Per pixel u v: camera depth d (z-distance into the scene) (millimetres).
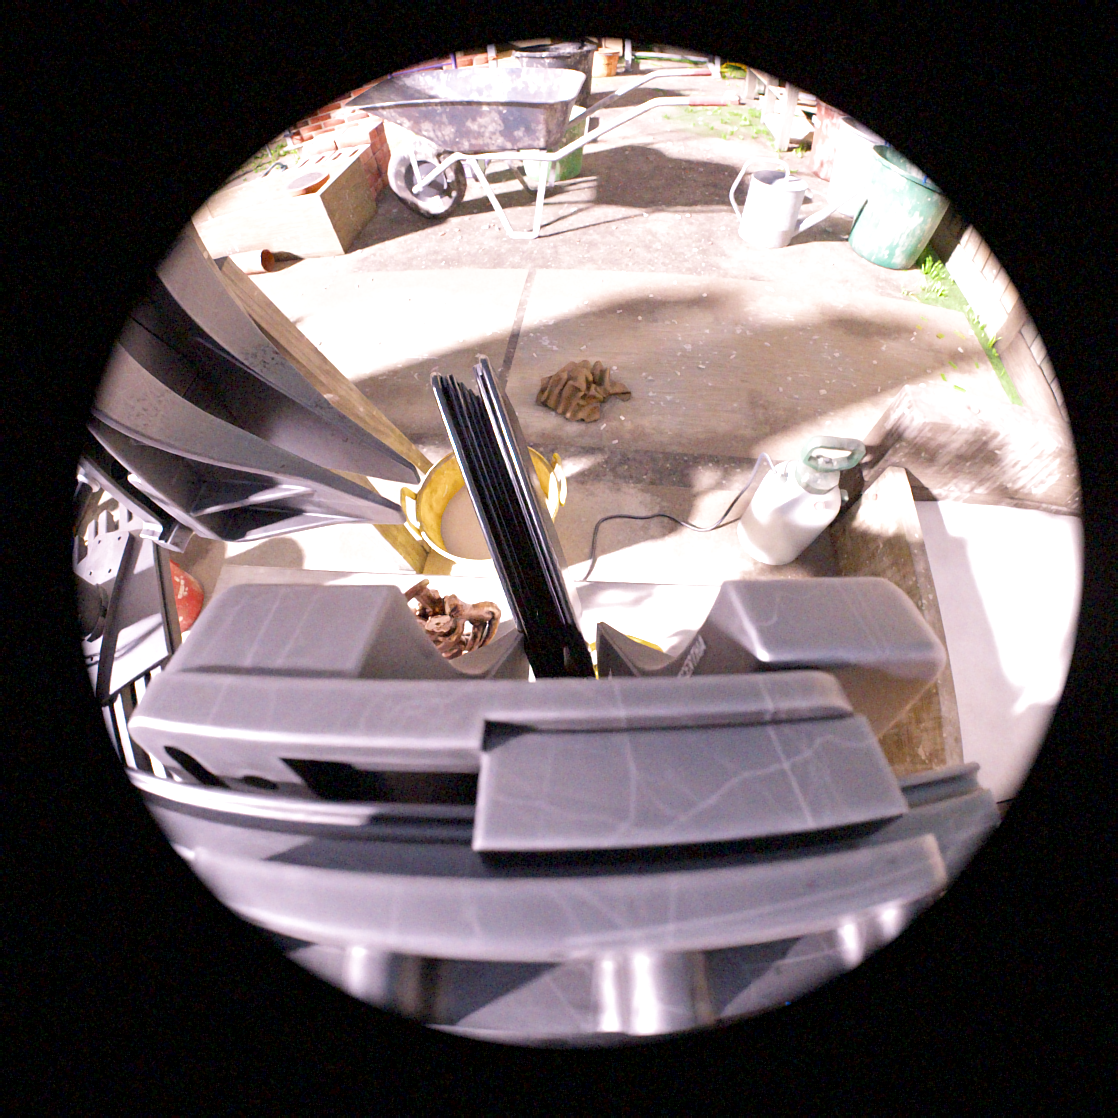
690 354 1506
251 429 174
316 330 1660
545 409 1412
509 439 124
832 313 1604
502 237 1907
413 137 2651
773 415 1373
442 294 1717
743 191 2082
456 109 1386
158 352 124
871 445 957
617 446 1335
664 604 419
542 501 159
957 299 1676
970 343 1538
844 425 1349
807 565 1140
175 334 127
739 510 1221
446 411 123
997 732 772
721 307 1622
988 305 1530
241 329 136
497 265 1798
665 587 427
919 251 1664
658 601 421
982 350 1522
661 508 1232
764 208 1683
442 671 56
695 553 1167
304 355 652
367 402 851
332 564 1188
